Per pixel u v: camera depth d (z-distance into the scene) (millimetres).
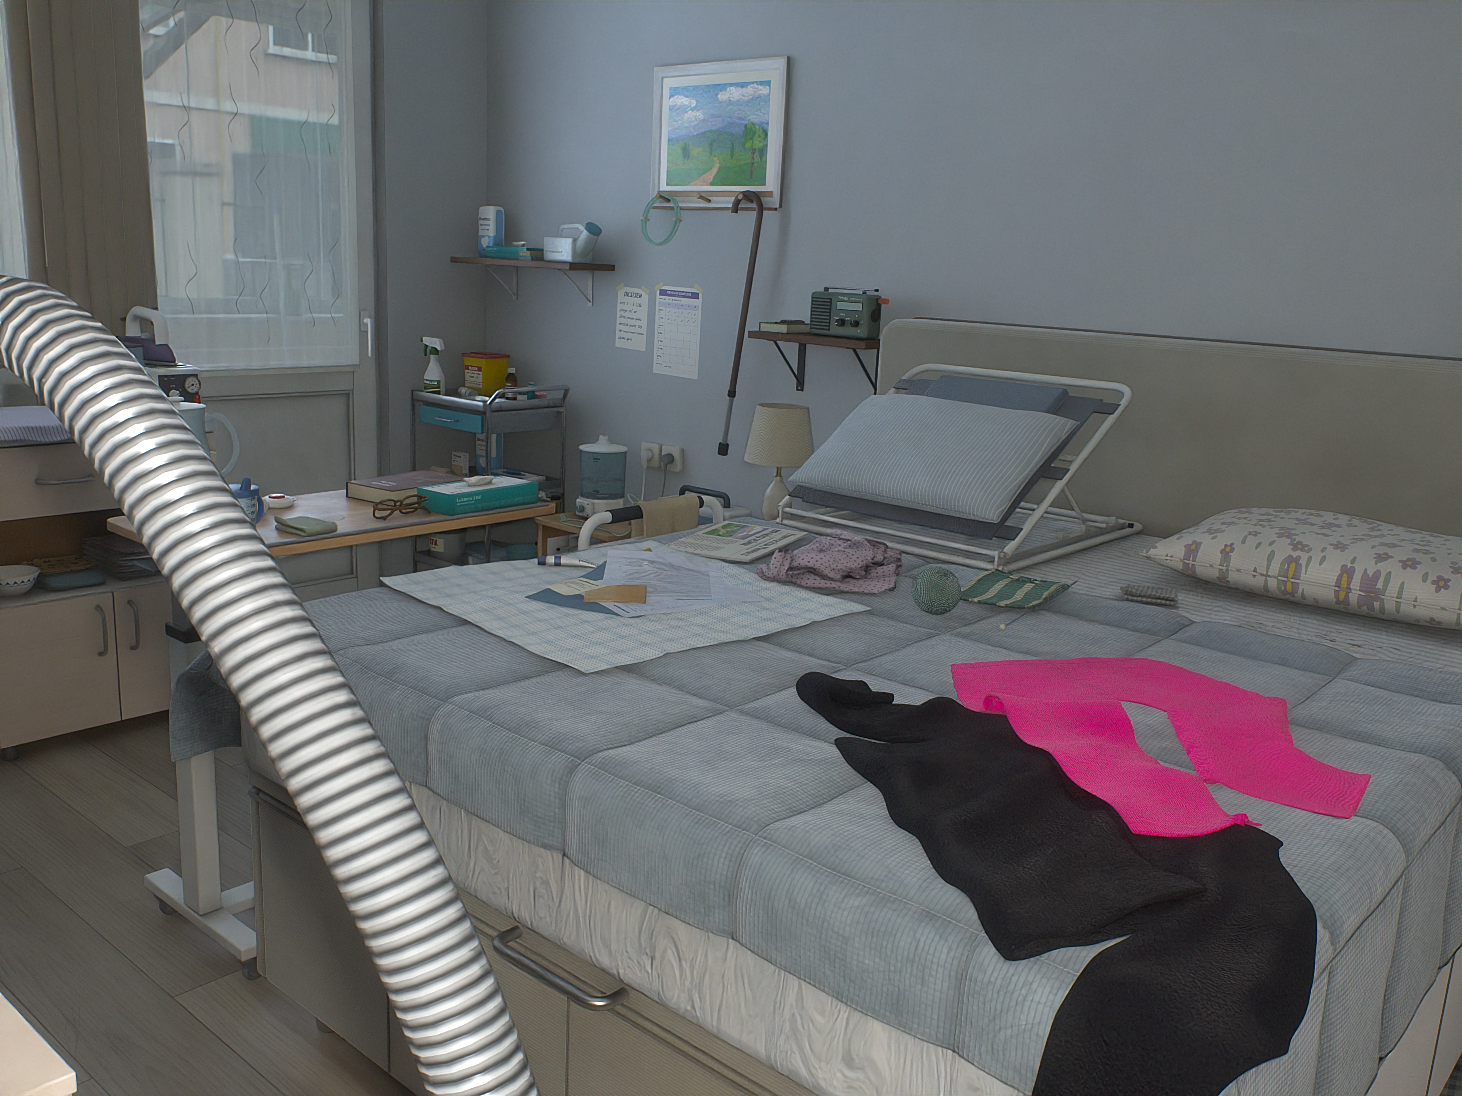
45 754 3278
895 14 3537
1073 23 3204
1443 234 2728
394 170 4495
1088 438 3129
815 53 3733
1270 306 2985
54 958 2367
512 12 4573
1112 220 3209
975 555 2709
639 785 1438
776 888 1270
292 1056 2116
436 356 4591
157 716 3570
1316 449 2779
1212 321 3079
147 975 2327
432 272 4692
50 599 3207
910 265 3620
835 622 2089
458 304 4806
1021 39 3302
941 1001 1155
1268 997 1052
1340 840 1347
